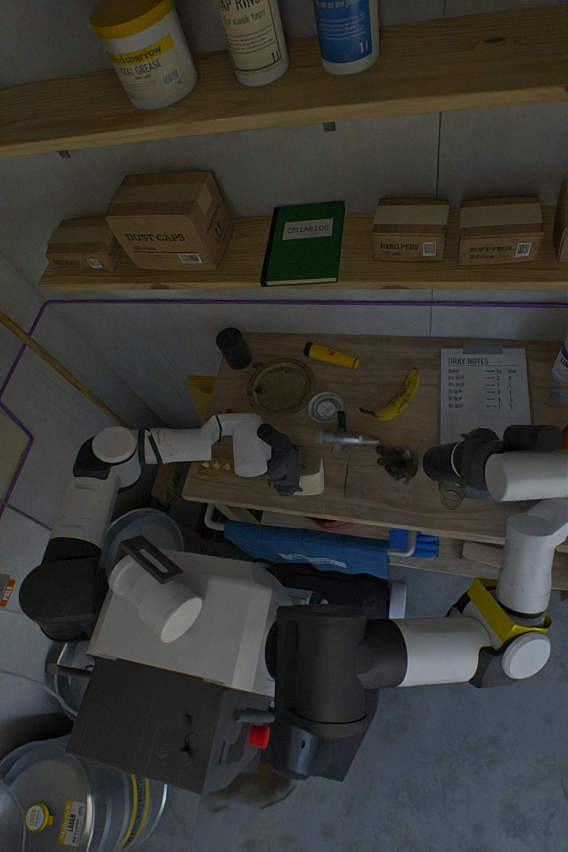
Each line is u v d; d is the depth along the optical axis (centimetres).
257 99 69.3
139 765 60.9
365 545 121.7
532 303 118.1
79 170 109.7
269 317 145.8
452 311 127.6
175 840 170.2
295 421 135.8
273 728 152.1
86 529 82.8
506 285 86.9
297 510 124.1
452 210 96.7
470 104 60.7
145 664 67.2
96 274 112.4
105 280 110.7
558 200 85.1
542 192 92.4
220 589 70.6
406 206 90.3
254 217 108.9
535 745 159.9
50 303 159.7
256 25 63.7
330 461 128.1
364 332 143.3
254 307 142.9
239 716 57.5
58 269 114.5
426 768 163.9
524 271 86.4
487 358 130.8
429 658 66.5
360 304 130.1
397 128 87.1
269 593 70.6
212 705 62.8
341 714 60.8
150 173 100.1
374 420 130.6
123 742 62.7
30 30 83.4
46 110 82.9
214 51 78.8
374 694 162.8
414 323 135.1
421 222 87.7
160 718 63.2
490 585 79.0
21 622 161.0
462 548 169.0
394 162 93.2
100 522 85.4
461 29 66.3
